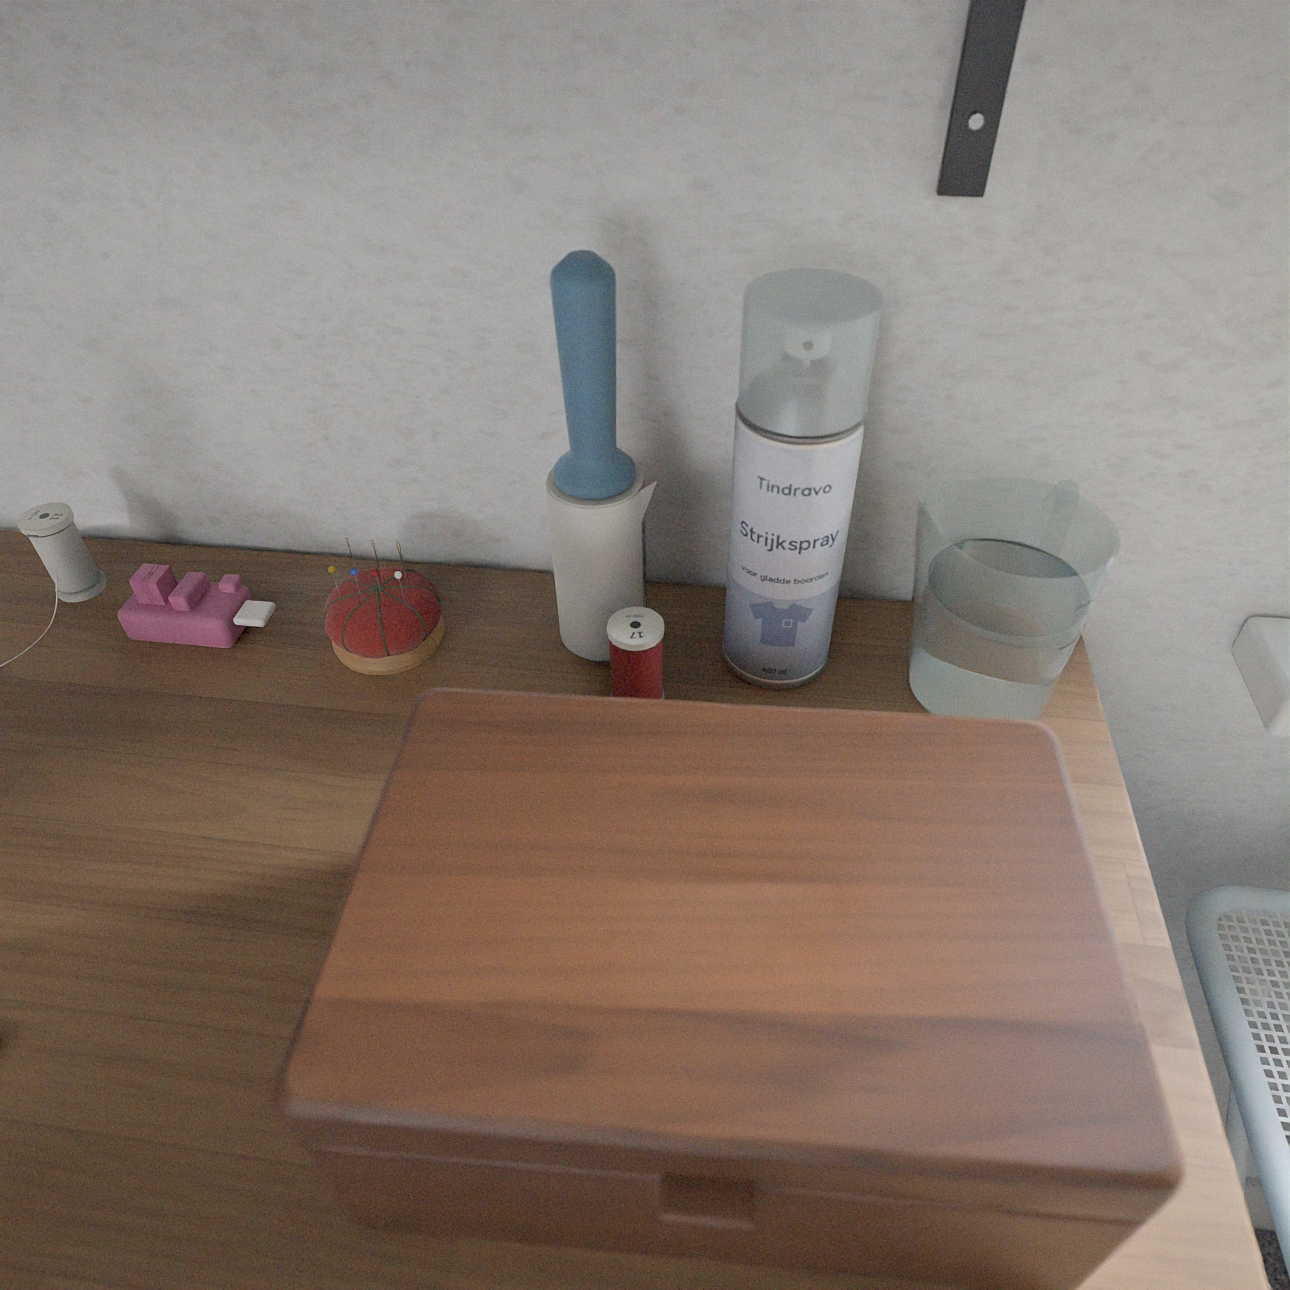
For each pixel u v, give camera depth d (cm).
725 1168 24.9
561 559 47.4
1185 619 55.2
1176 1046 36.0
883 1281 30.6
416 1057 26.0
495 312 48.4
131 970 38.9
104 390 55.0
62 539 53.8
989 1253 27.7
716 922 28.9
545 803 32.3
